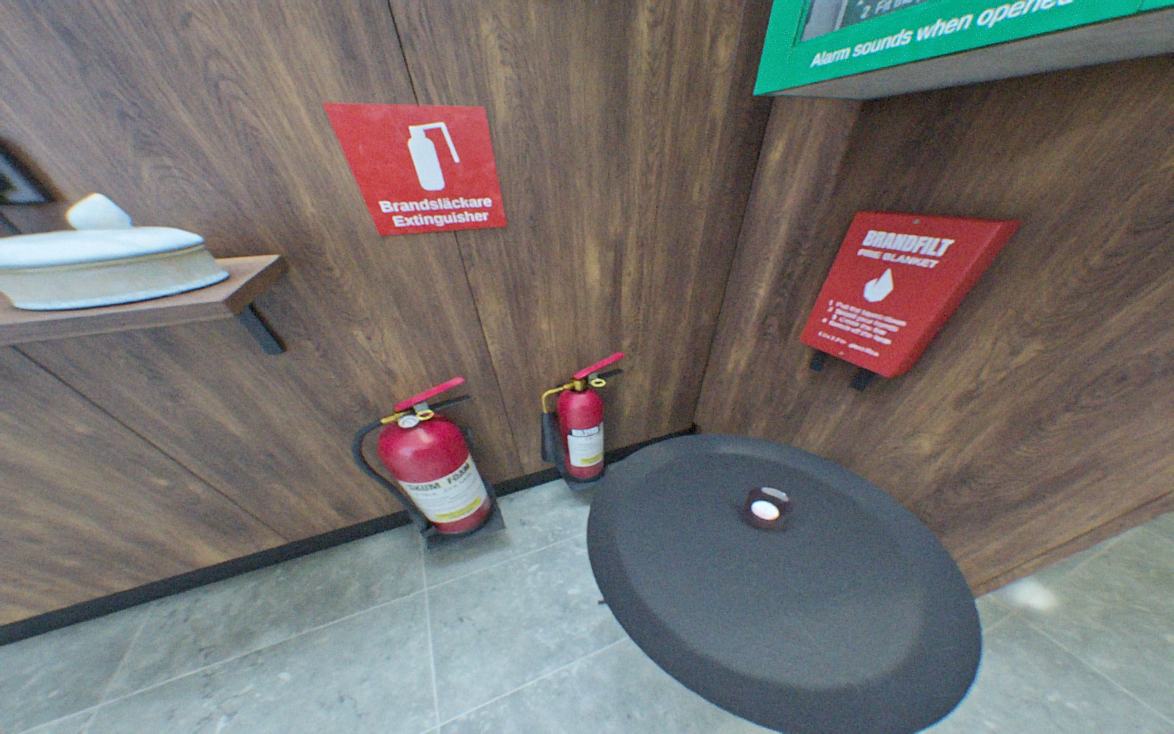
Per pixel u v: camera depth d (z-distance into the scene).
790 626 0.467
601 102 0.579
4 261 0.300
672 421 1.260
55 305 0.329
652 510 0.630
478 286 0.698
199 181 0.472
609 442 1.201
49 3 0.356
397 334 0.700
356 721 0.702
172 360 0.589
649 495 0.659
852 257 0.600
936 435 0.618
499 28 0.483
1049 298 0.454
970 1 0.301
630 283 0.824
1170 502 0.423
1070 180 0.410
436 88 0.498
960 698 0.389
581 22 0.509
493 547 1.020
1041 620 0.827
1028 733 0.665
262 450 0.752
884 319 0.588
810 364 0.765
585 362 0.929
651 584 0.519
